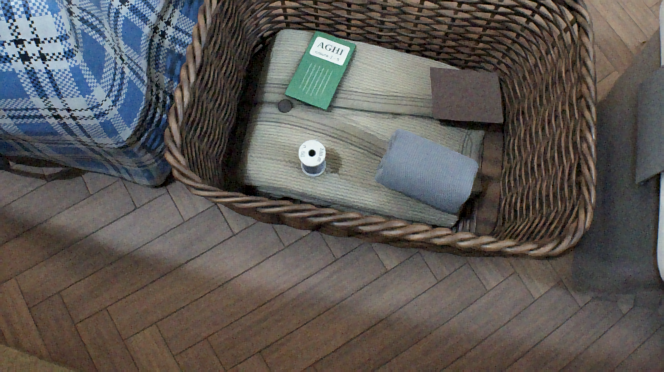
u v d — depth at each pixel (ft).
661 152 1.383
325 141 1.947
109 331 1.883
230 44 1.946
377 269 1.999
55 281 1.942
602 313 1.937
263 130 1.985
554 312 1.941
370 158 1.962
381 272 1.995
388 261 2.010
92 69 1.403
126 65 1.602
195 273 1.976
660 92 1.458
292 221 1.740
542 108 1.905
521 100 2.087
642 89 1.570
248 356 1.870
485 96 2.034
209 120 1.835
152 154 1.838
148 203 2.070
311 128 1.967
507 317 1.935
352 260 2.010
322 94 1.994
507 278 1.990
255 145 1.964
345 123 1.981
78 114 1.471
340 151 1.943
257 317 1.924
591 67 1.639
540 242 1.507
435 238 1.450
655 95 1.483
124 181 2.098
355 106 2.030
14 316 1.884
